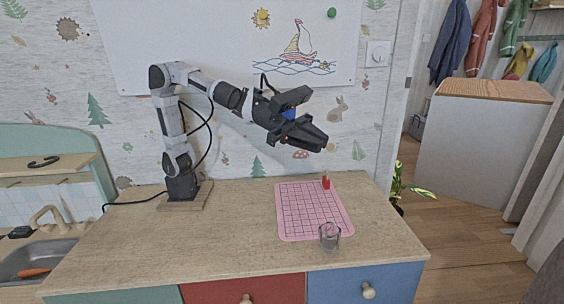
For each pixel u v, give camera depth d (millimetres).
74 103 817
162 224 748
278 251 641
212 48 772
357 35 793
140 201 847
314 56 808
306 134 516
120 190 970
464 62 2859
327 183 873
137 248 664
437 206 1822
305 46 793
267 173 995
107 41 739
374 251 632
